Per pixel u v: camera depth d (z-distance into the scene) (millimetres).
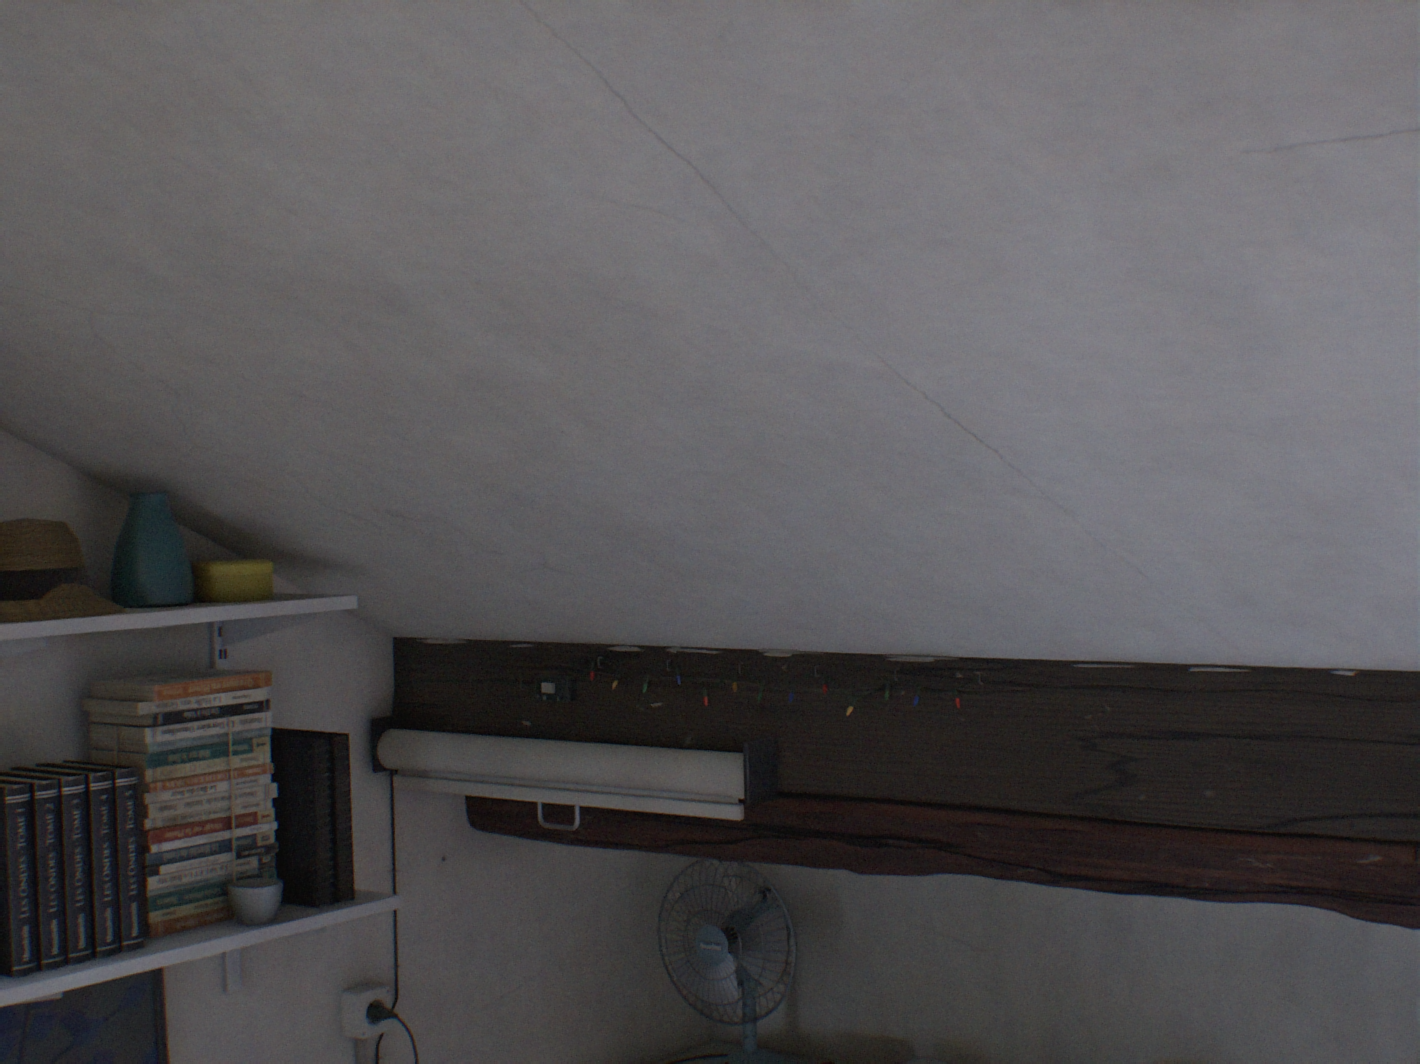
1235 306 1683
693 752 2946
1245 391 1824
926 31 1419
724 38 1484
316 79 1675
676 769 2940
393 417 2380
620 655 3077
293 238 1977
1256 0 1303
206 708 2847
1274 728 2503
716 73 1531
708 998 3624
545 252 1882
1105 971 3525
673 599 2801
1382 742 2427
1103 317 1754
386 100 1682
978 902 3662
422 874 3394
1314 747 2475
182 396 2477
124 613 2667
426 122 1702
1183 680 2569
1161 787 2590
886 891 3770
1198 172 1507
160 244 2062
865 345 1914
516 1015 3572
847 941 3823
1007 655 2699
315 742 2955
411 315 2088
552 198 1779
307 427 2480
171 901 2806
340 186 1849
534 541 2699
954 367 1914
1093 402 1917
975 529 2295
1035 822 2692
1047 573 2375
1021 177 1571
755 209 1715
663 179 1702
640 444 2283
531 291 1969
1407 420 1804
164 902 2796
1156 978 3472
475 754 3158
